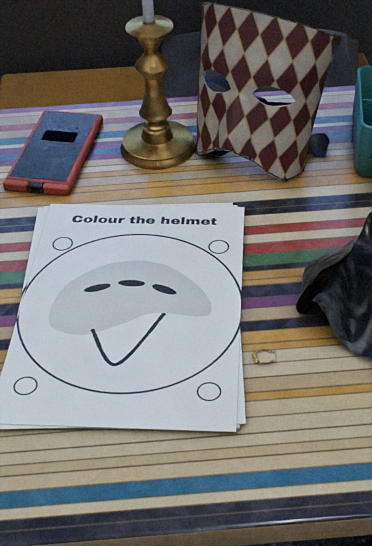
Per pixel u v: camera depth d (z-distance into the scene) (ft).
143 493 2.282
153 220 3.056
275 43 2.934
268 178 3.239
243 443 2.385
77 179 3.272
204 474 2.318
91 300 2.779
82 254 2.939
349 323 2.647
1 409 2.474
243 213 3.068
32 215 3.127
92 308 2.753
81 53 5.418
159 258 2.912
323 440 2.384
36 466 2.353
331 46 2.975
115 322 2.706
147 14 2.996
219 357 2.588
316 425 2.421
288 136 3.115
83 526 2.218
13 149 3.427
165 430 2.425
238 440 2.393
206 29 3.071
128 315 2.726
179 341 2.640
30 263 2.919
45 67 5.467
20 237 3.041
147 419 2.432
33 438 2.420
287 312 2.738
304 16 5.353
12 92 5.208
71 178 3.220
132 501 2.265
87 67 5.488
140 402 2.476
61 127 3.455
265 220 3.065
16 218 3.118
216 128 3.178
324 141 3.296
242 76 3.017
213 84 4.514
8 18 5.223
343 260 2.648
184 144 3.337
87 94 5.164
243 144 3.114
